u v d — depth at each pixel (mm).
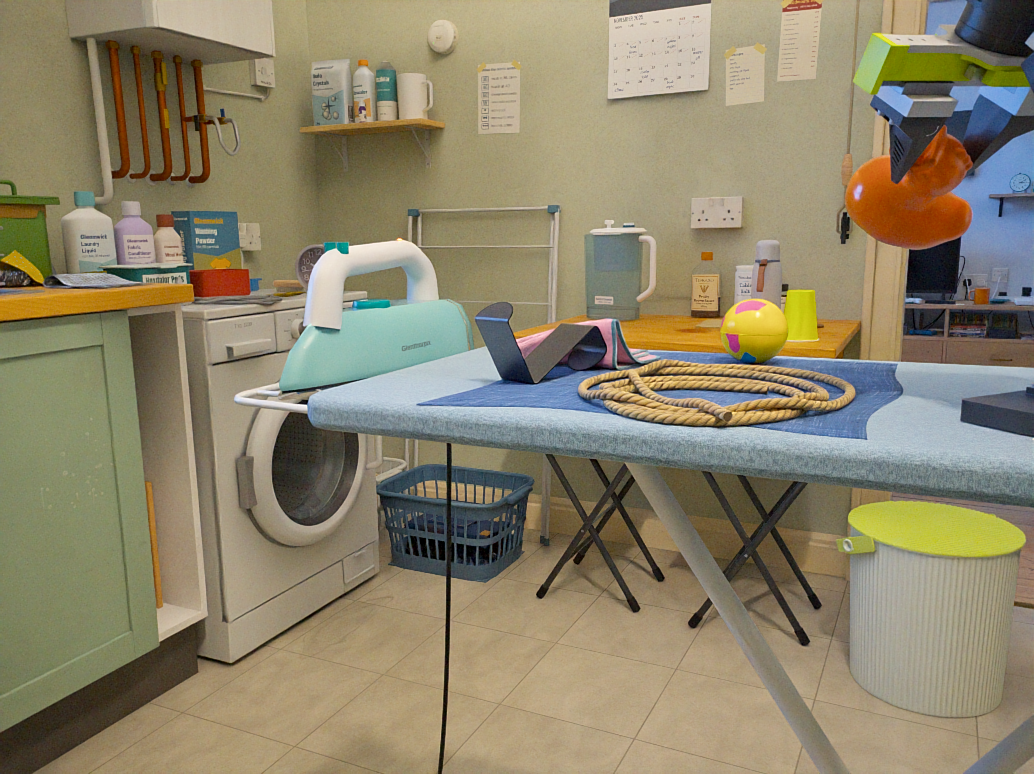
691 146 2511
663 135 2541
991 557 1736
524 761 1681
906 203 673
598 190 2657
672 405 653
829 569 2534
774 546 2594
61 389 1614
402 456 3160
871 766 1658
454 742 1746
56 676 1641
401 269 3022
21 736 1659
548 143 2702
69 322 1611
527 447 651
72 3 2200
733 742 1735
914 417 622
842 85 2313
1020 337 5307
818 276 2421
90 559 1695
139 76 2329
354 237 3085
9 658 1565
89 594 1699
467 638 2182
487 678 1988
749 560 2635
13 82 2108
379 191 3006
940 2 5455
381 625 2262
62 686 1654
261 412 2053
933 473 528
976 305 5279
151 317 1885
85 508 1677
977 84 610
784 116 2388
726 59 2429
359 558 2478
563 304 2774
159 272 2071
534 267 2796
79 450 1656
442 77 2824
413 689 1947
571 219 2712
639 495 2773
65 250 2106
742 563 2128
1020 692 1914
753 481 2602
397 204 2983
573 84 2634
